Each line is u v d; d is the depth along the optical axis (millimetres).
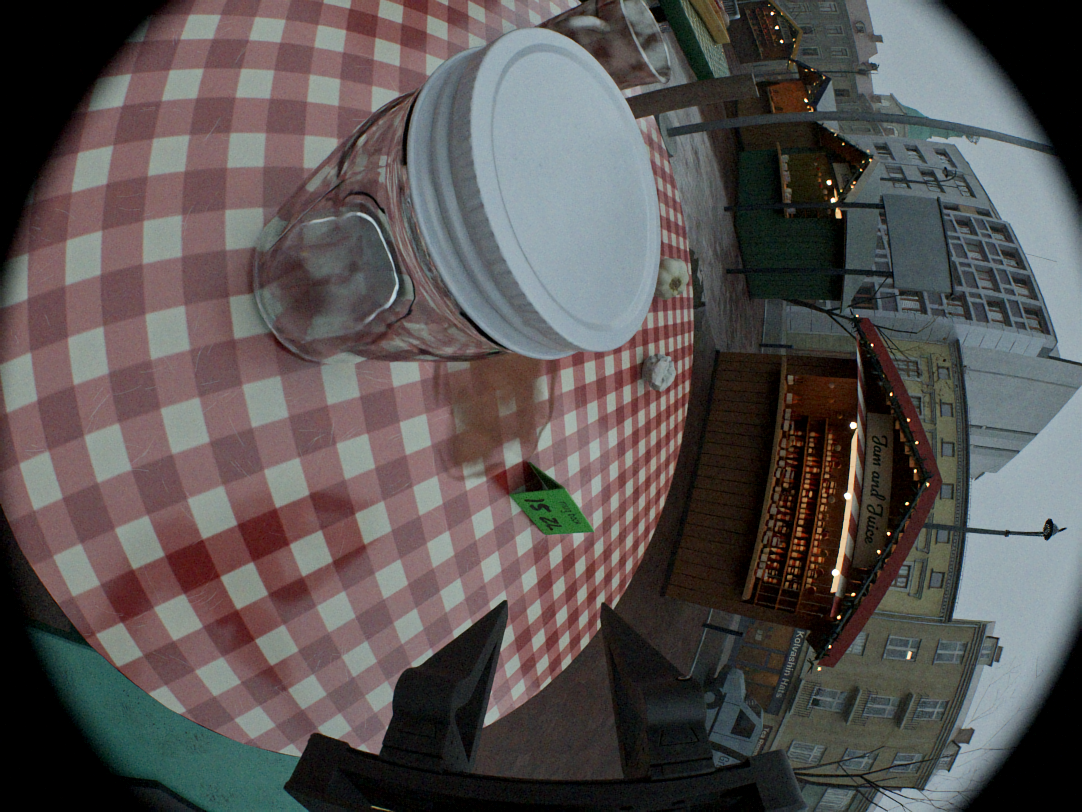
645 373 408
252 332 122
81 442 66
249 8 68
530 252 60
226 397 116
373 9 119
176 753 103
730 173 6056
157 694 76
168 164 76
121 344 78
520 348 77
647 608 3892
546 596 306
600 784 79
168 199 81
